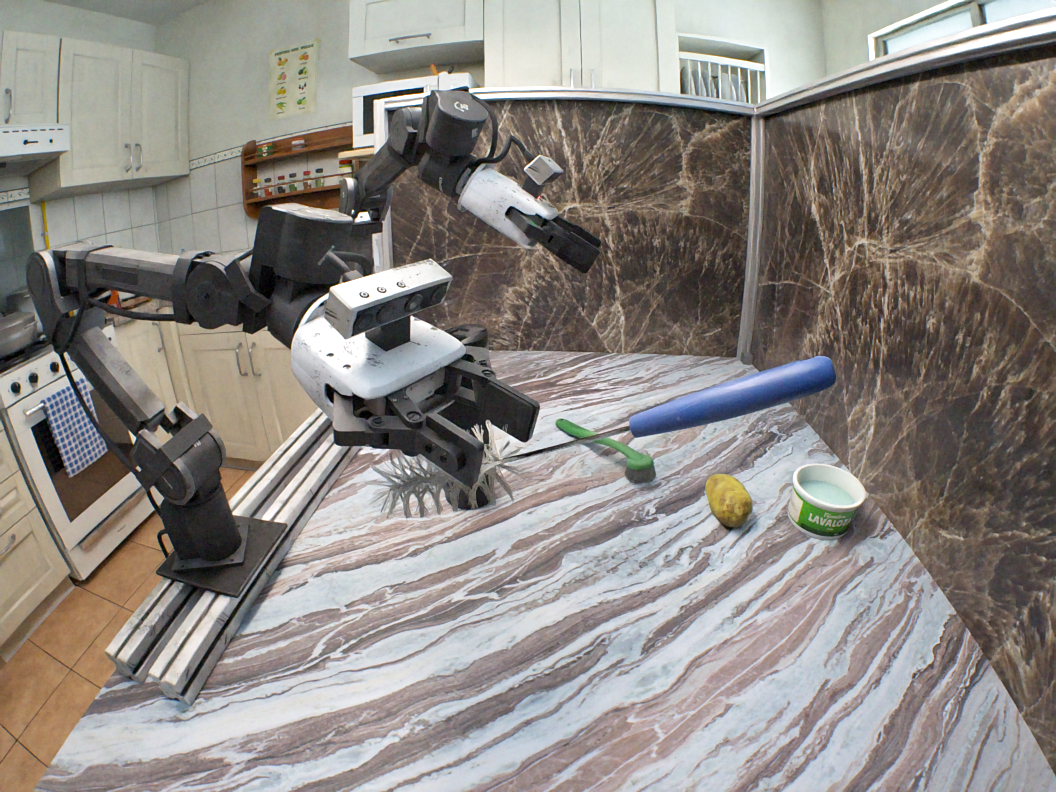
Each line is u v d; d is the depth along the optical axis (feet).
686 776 0.997
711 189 3.627
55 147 3.512
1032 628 0.860
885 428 2.026
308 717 1.170
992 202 1.123
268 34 5.658
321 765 1.022
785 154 2.982
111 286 1.154
